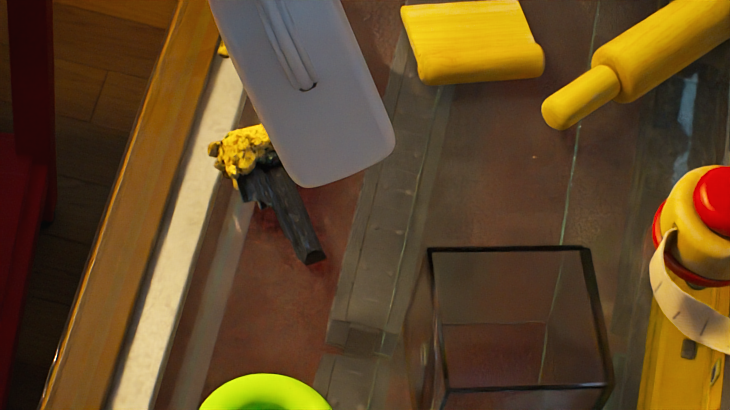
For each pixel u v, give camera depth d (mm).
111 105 2049
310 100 513
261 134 865
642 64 937
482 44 953
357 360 1489
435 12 964
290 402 807
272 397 807
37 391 1831
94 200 1973
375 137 530
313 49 502
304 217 865
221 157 864
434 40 949
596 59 948
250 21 497
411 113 1633
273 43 484
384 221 1561
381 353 1557
